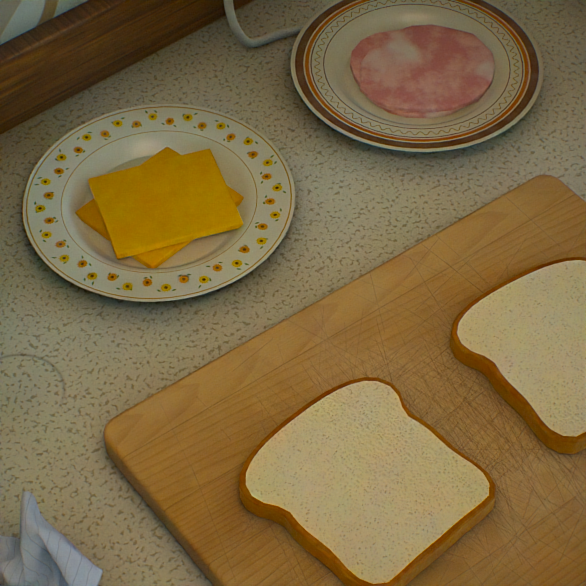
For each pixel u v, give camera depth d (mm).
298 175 1055
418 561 832
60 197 1022
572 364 913
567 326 930
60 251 992
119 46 1102
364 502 855
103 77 1111
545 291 947
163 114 1068
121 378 951
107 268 983
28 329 975
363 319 952
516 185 1048
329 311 956
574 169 1057
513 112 1066
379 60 1103
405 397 915
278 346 939
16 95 1066
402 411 893
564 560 846
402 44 1114
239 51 1133
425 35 1119
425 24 1137
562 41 1137
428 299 961
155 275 979
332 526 846
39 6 1052
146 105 1073
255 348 939
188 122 1063
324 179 1053
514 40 1113
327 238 1020
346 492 859
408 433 883
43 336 971
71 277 978
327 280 998
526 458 888
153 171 1035
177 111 1070
